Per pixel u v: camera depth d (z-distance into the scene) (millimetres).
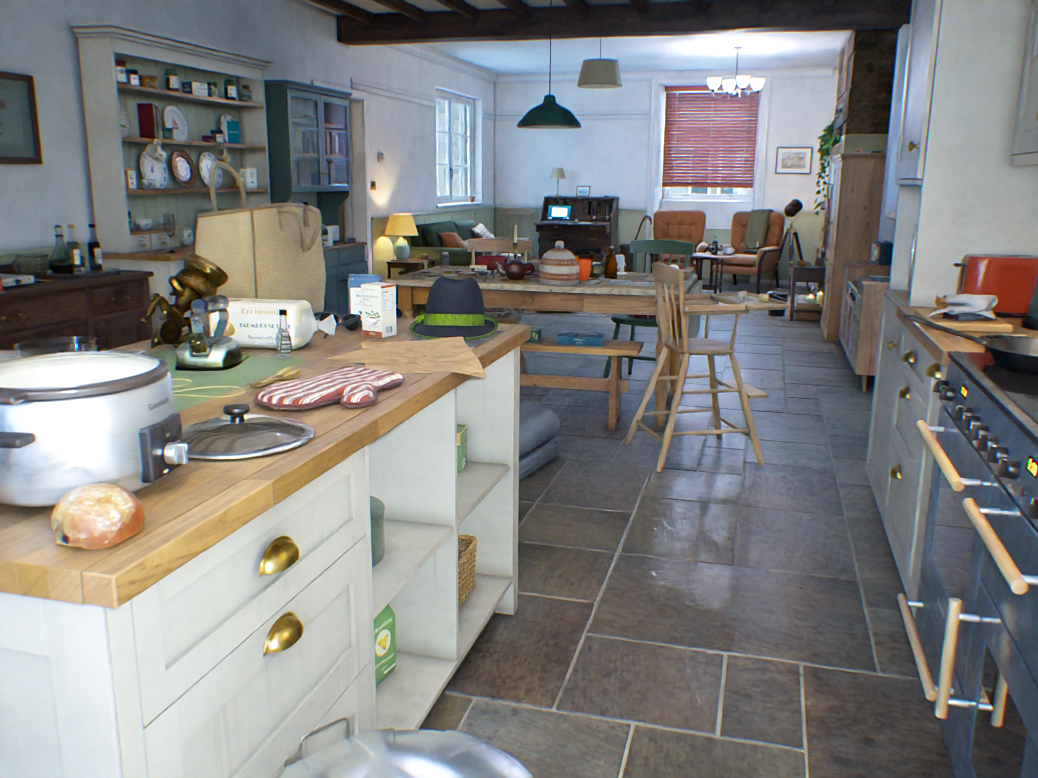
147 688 1094
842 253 7491
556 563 3216
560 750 2165
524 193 12415
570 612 2854
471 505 2360
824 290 8440
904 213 3632
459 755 1328
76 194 5005
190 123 5860
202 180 6024
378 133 8758
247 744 1344
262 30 6684
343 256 7191
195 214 5975
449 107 10947
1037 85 2758
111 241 5108
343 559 1603
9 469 1123
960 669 1929
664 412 4621
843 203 7406
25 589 1013
